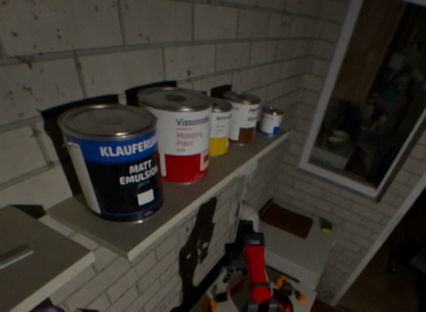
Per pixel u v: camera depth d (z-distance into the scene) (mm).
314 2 1029
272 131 818
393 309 2555
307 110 1470
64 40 358
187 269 1180
